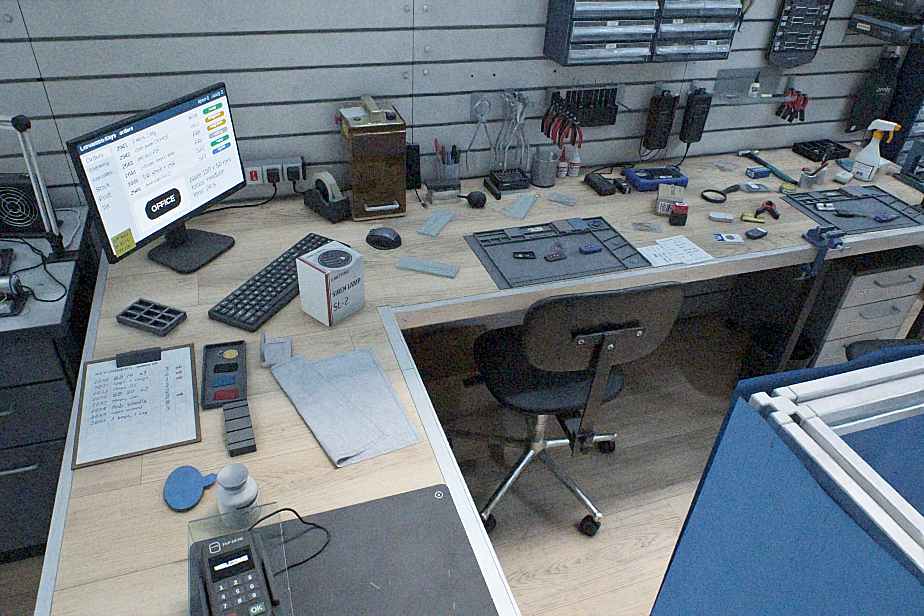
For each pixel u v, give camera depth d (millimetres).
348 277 1567
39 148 1806
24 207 1724
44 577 1027
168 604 1003
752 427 581
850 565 492
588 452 1809
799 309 2257
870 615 487
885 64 2585
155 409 1326
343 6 1858
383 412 1359
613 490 2258
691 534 694
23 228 1758
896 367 635
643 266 1887
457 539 1121
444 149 2181
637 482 2292
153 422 1297
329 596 1025
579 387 1927
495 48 2072
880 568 470
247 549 945
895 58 2588
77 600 1000
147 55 1766
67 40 1687
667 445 2442
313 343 1531
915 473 840
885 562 466
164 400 1348
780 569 563
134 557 1064
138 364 1432
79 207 1917
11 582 1871
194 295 1660
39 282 1602
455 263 1850
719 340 2986
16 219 1742
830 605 517
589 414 1763
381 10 1897
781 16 2320
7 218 1758
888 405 607
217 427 1303
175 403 1343
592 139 2384
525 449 2203
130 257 1787
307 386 1409
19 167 1816
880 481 516
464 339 2540
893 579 463
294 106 1970
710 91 2433
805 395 597
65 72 1725
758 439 576
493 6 1996
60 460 1706
